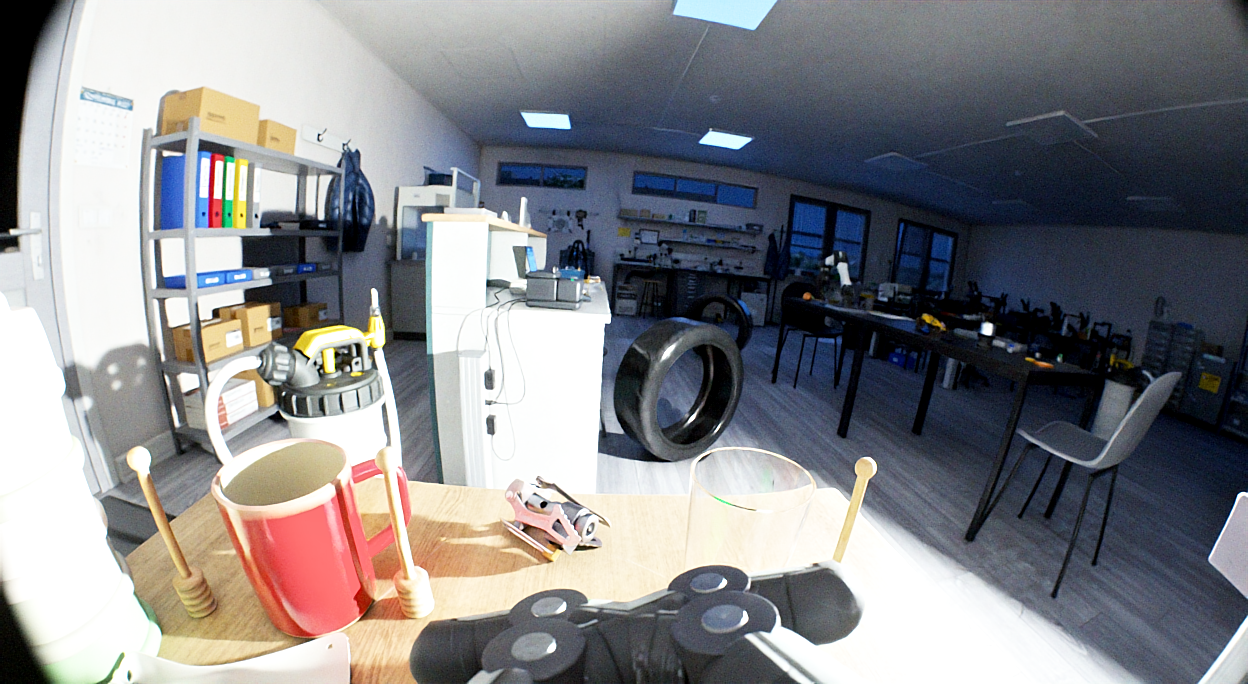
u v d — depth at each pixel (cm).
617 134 523.8
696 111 409.4
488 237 192.2
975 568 116.9
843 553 22.5
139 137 87.2
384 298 352.4
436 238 123.4
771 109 374.2
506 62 301.2
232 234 127.7
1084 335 369.5
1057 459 205.6
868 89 285.2
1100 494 157.5
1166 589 81.1
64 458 7.7
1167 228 331.8
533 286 138.3
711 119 430.2
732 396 205.6
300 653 14.4
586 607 6.7
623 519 32.1
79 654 5.9
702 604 6.3
